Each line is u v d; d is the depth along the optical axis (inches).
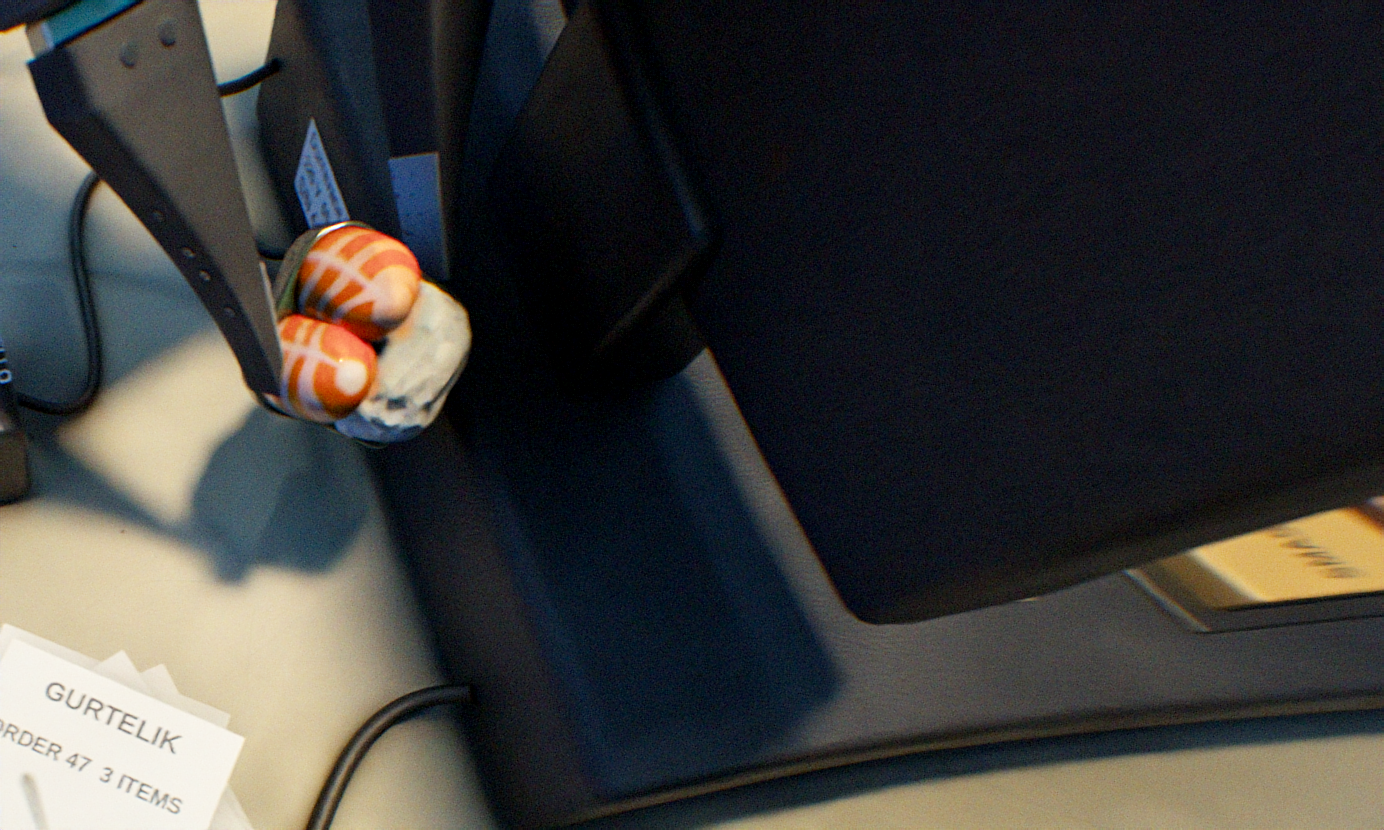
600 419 11.32
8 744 10.40
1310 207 5.85
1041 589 8.09
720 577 10.68
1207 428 6.22
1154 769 13.09
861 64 7.51
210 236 8.70
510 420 11.25
